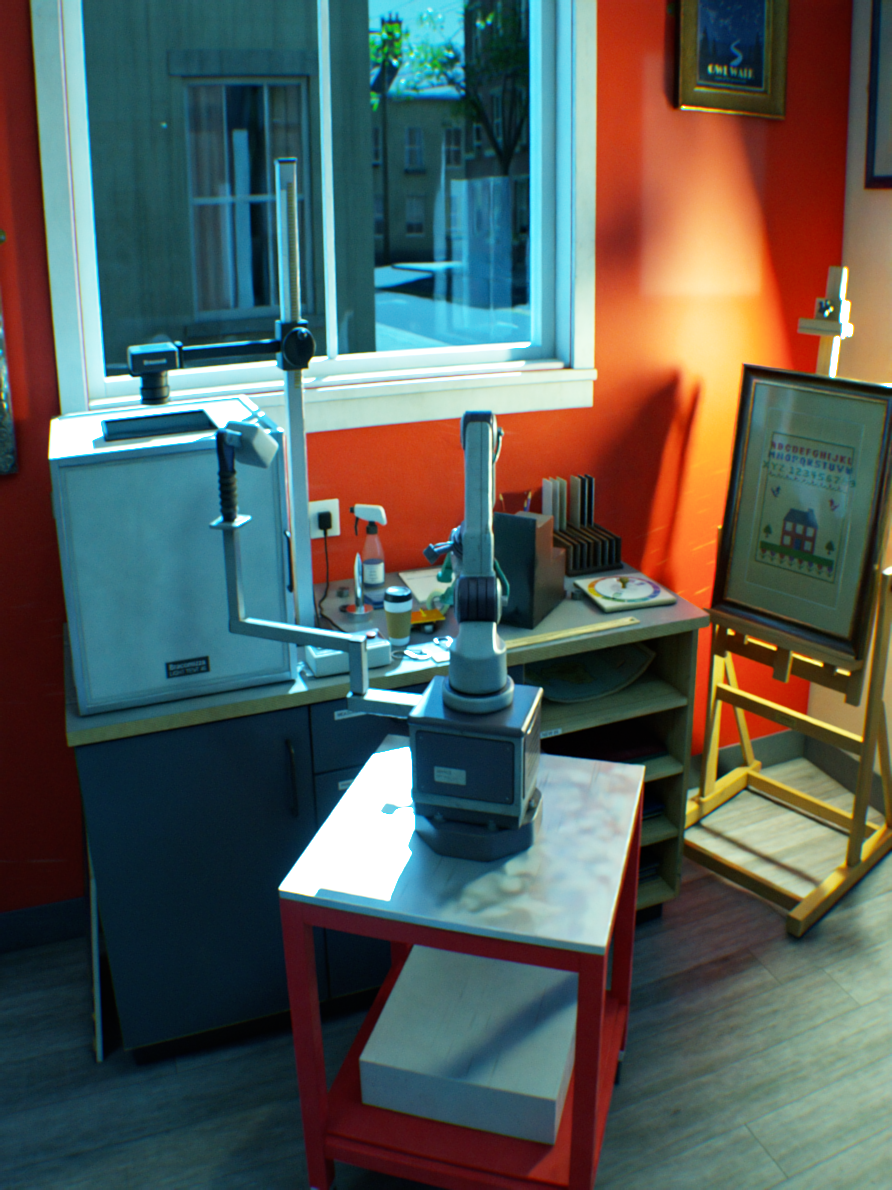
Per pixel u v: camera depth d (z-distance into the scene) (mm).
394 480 2672
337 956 2276
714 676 3060
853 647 2608
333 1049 2297
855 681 2654
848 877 2766
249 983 2205
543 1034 1872
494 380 2674
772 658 2849
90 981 2235
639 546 3025
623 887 2031
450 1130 1791
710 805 3192
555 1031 1878
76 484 1834
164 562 1938
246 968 2192
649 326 2845
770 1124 2054
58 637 2431
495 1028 1889
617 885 1629
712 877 2898
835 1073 2175
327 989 2289
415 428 2656
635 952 2605
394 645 2270
